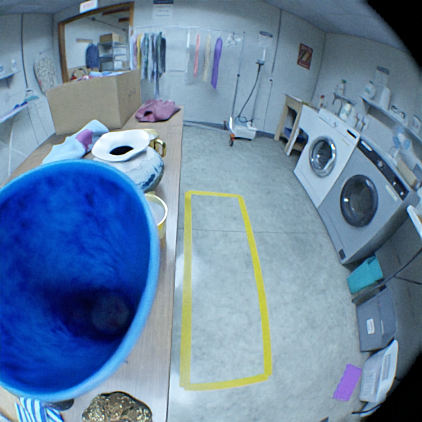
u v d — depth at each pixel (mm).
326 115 1213
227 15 1270
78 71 2426
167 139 678
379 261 921
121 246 171
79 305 213
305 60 1526
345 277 993
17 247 129
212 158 2033
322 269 1073
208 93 2288
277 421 332
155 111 825
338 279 992
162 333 238
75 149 536
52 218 158
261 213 1466
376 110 795
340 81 1228
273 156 2247
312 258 1150
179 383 614
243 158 2101
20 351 60
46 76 1597
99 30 2394
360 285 782
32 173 125
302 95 2017
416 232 427
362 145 818
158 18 1376
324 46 1171
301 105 1765
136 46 1414
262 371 631
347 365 450
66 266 192
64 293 190
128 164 352
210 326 853
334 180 1245
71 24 1466
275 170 1985
